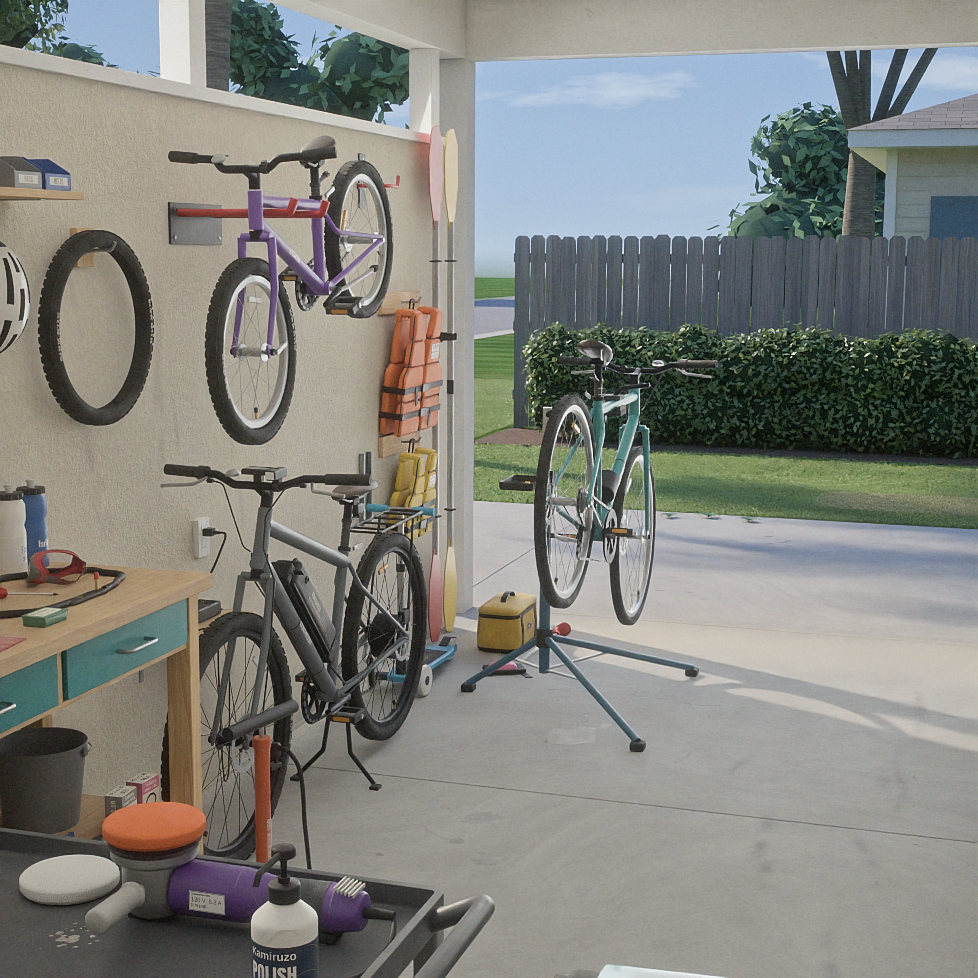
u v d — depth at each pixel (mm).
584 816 4705
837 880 4239
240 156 4933
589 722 5641
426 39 6453
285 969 1726
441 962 1792
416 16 6331
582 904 4073
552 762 5199
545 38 6815
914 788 4970
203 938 1986
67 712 4156
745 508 10272
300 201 4628
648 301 14269
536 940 3859
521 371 14727
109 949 1954
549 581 4913
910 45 6398
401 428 6141
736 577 8159
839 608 7466
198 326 4730
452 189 6666
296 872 2119
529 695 5977
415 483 6255
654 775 5077
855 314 13731
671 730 5553
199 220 4685
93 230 4044
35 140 3884
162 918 2031
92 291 4165
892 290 13607
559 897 4116
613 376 13615
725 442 13426
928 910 4050
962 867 4334
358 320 5919
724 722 5651
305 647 4647
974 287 13399
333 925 1952
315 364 5563
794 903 4088
